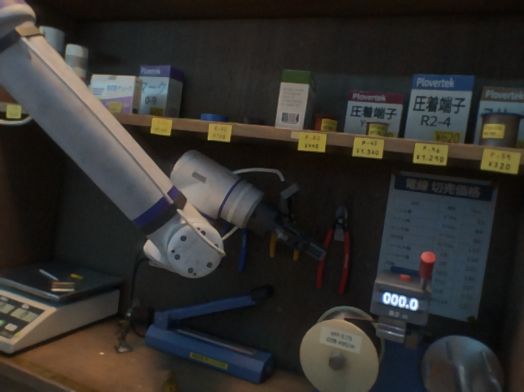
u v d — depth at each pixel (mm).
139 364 932
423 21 887
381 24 920
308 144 740
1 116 1079
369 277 929
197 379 902
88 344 994
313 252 836
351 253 944
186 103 1113
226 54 1067
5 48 593
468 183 853
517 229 811
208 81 1087
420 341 754
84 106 642
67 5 1131
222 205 854
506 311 793
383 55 919
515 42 822
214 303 982
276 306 1013
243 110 1049
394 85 910
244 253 1025
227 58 1066
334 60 960
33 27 628
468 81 782
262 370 915
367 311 931
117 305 1173
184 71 1115
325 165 968
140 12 1107
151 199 682
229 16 1047
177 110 1087
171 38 1132
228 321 1063
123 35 1194
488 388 699
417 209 889
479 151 638
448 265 866
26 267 1158
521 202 814
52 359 902
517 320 701
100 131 650
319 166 973
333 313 779
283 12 974
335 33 960
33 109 629
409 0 826
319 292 973
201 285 1094
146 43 1163
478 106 795
